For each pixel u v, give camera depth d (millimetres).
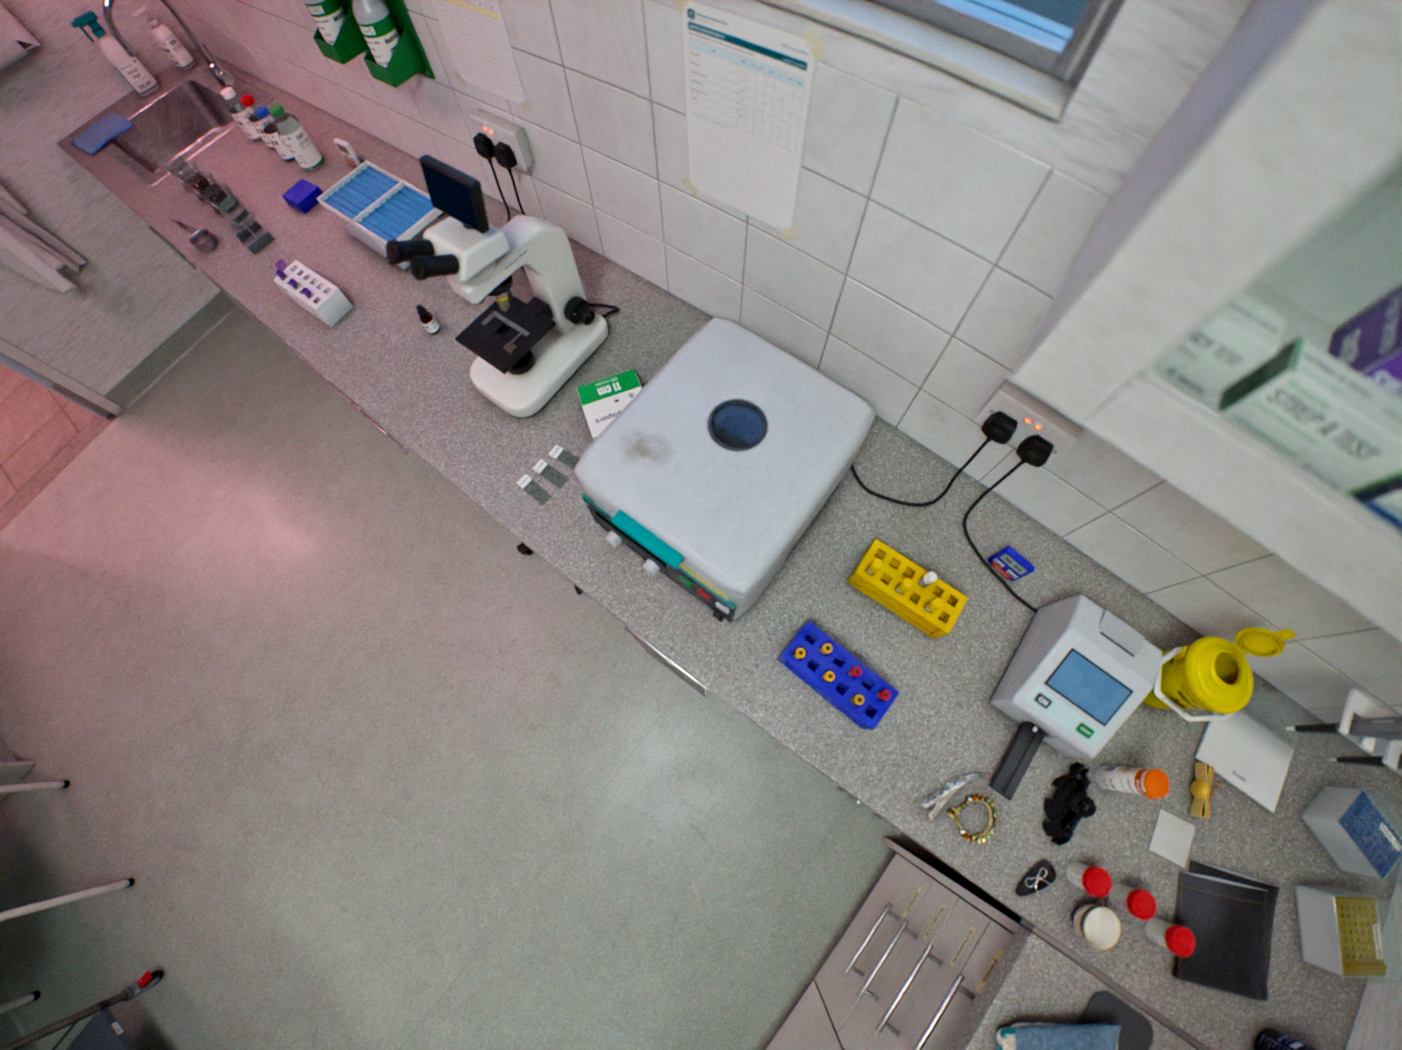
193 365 2303
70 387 1991
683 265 1104
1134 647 788
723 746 1735
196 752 1724
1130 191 389
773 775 1702
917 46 511
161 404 2233
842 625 957
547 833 1648
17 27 1279
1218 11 355
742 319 1131
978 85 514
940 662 931
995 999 749
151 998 1454
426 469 2086
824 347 1040
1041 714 812
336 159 1428
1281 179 221
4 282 1644
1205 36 372
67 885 1563
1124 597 962
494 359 976
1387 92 176
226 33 1491
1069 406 415
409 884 1592
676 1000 1480
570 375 1120
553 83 887
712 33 645
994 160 567
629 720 1766
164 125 1660
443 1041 1437
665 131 835
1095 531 931
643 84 780
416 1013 1463
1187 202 256
